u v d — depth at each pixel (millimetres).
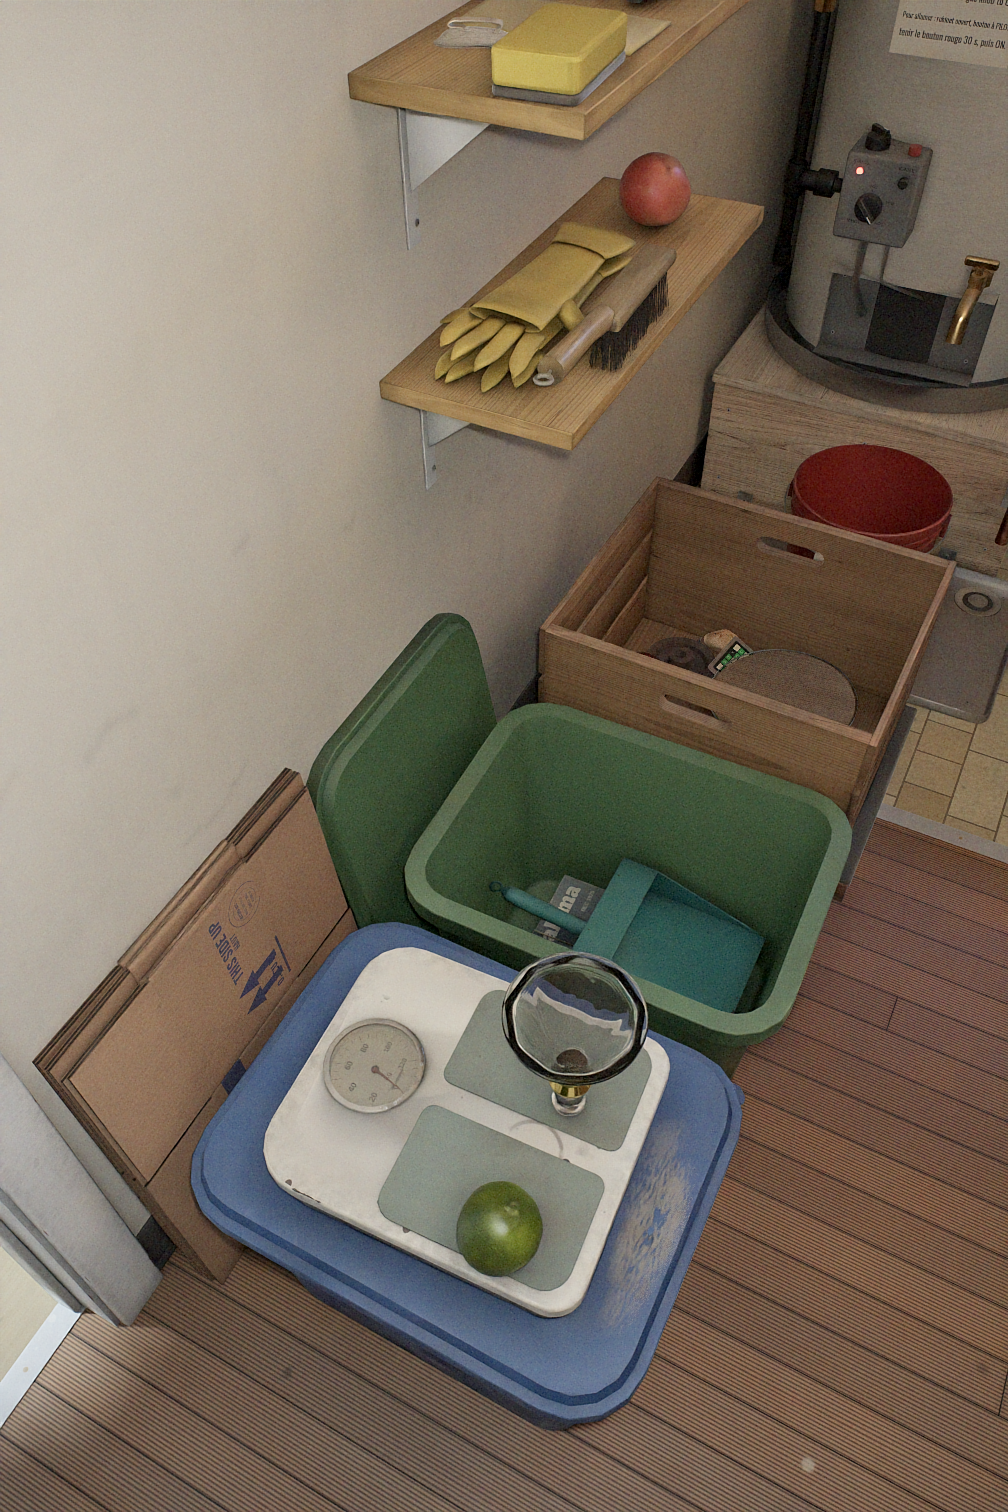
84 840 947
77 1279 1186
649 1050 1088
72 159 705
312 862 1253
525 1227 915
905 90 1727
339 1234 1031
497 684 1712
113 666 905
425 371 1124
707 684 1394
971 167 1746
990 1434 1217
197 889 1099
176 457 887
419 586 1355
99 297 762
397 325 1111
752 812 1421
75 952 989
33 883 908
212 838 1129
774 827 1421
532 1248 920
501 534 1527
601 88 879
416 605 1366
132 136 741
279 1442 1224
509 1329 975
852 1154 1421
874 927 1640
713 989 1480
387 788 1354
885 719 1351
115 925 1030
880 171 1749
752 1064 1503
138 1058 1070
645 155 1280
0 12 629
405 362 1136
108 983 1035
